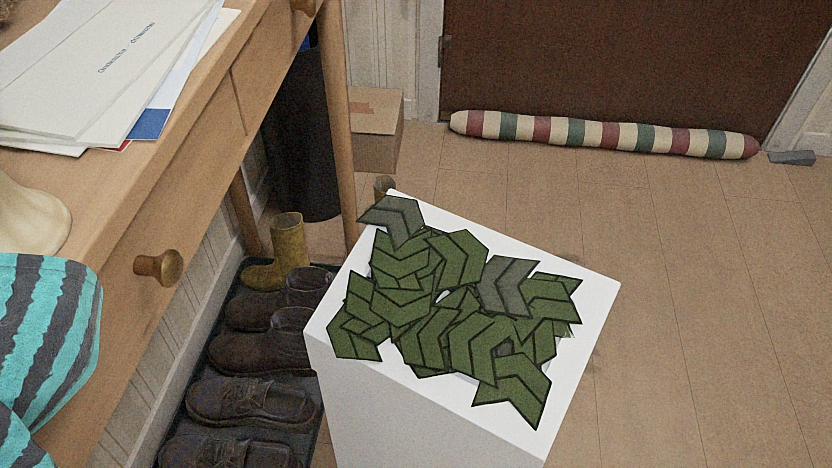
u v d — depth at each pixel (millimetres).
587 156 1690
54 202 367
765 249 1458
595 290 663
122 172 400
